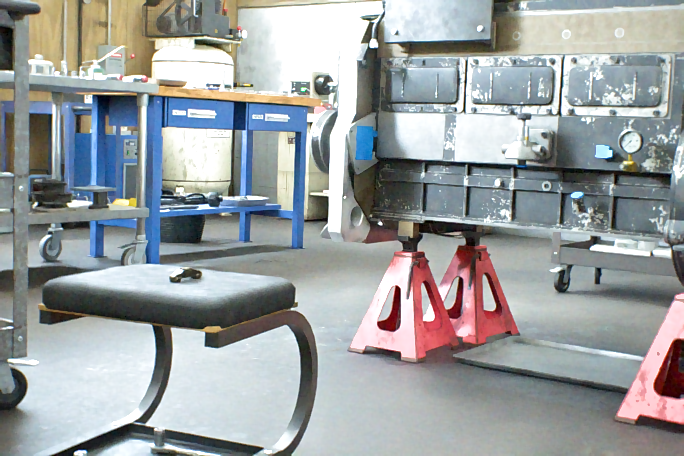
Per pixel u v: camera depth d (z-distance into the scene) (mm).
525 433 2298
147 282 1704
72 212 4170
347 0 7708
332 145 3031
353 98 3037
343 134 3009
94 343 3069
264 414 2373
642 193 2644
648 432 2342
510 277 4859
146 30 7485
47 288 1677
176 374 2724
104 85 4217
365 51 2989
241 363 2879
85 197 6325
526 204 2855
